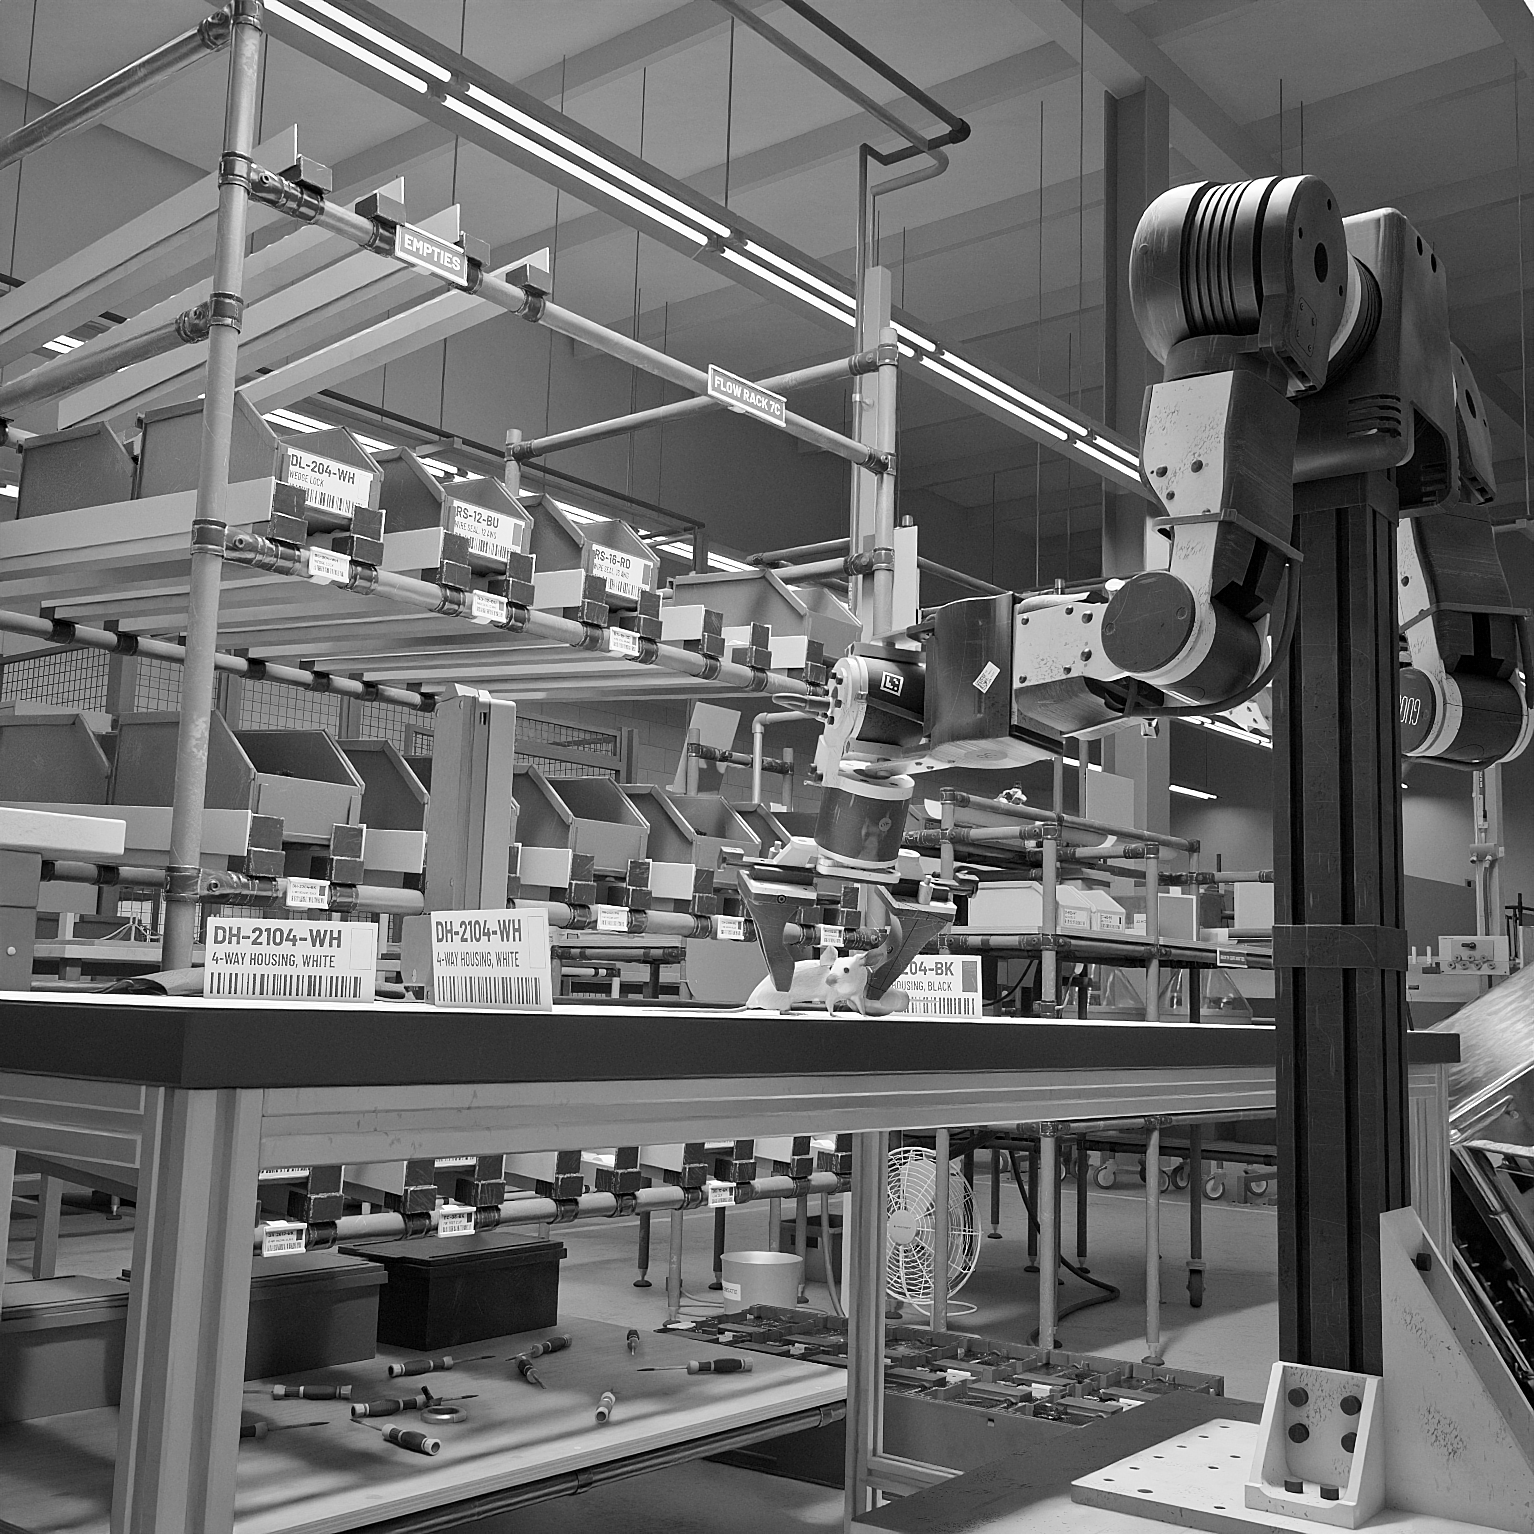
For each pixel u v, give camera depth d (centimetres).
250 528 177.1
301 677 276.8
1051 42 952.9
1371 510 105.7
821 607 258.5
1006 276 1258.2
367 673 285.3
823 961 114.8
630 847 213.0
